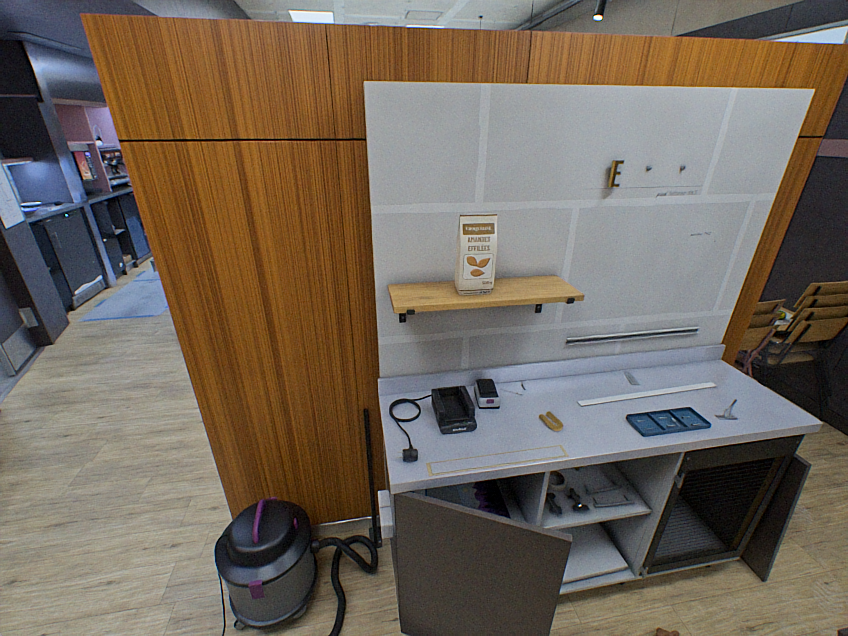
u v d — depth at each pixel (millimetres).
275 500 1643
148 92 1117
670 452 1319
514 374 1611
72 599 1718
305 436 1716
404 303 1213
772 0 2881
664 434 1346
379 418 1744
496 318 1504
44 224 4037
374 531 1895
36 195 4471
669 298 1605
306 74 1164
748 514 1656
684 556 1748
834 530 2010
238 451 1689
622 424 1391
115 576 1806
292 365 1560
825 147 2615
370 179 1215
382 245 1308
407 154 1203
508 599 1224
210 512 2105
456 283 1288
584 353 1650
